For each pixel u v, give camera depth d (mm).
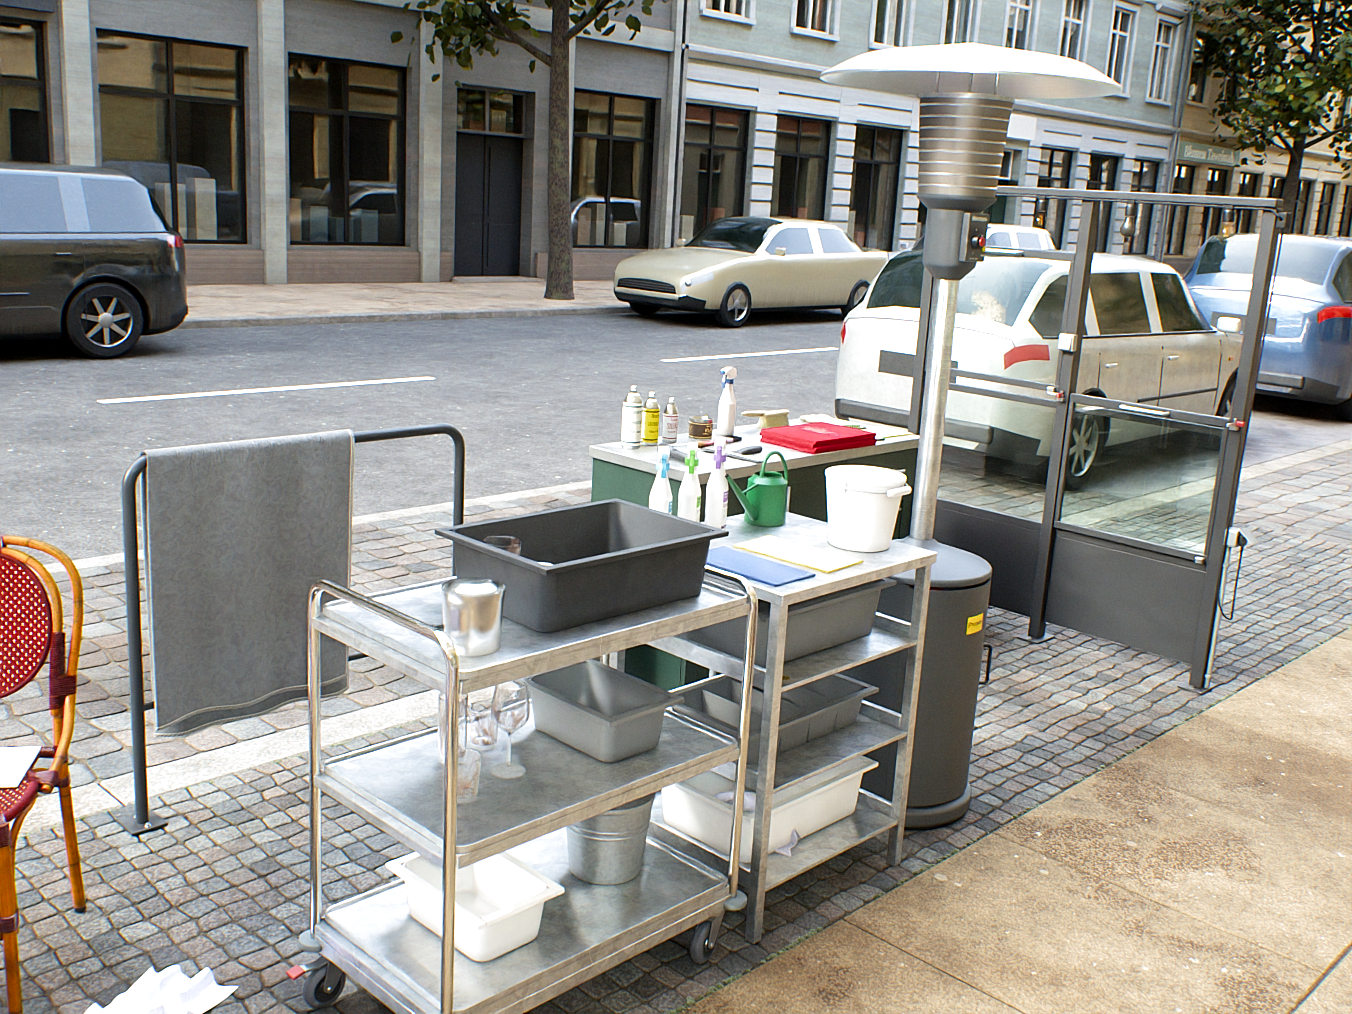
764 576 3120
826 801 3508
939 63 3233
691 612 2808
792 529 3594
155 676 3510
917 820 3844
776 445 4777
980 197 3555
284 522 3739
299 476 3732
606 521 3143
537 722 3038
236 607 3652
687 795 3418
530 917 2795
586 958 2796
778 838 3389
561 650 2553
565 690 3129
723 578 3006
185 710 3621
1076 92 3738
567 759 2904
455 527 2834
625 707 3081
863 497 3352
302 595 3815
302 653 3857
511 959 2757
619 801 2769
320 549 3810
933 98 3521
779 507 3602
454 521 4193
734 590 2976
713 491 3472
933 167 3563
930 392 3752
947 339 3712
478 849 2505
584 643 2595
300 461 3724
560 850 3218
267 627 3762
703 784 3630
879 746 3464
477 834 2550
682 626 2799
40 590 2991
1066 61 3317
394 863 2876
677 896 3041
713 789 3663
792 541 3470
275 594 3768
